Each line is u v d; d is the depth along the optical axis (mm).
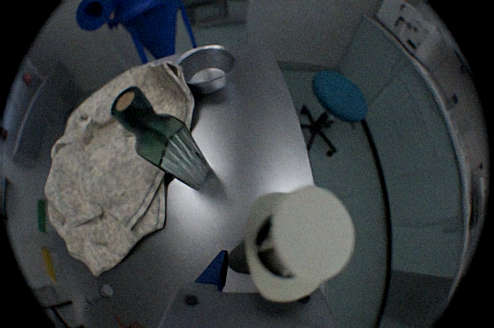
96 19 210
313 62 1304
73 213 125
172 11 492
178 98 212
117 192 167
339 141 1187
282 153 215
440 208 382
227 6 1509
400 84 623
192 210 191
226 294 57
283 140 221
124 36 742
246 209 193
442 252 261
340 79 683
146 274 161
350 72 1149
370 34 676
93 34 481
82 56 592
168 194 196
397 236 776
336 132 1211
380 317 620
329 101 639
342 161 1136
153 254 171
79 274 136
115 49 758
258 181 204
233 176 205
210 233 184
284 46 1127
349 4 559
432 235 409
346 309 761
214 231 185
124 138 187
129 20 354
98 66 807
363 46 830
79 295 115
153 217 177
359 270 873
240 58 274
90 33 451
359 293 801
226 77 215
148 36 553
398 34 416
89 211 148
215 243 180
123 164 177
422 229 522
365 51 837
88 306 111
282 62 1315
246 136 221
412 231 621
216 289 74
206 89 222
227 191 199
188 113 210
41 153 584
